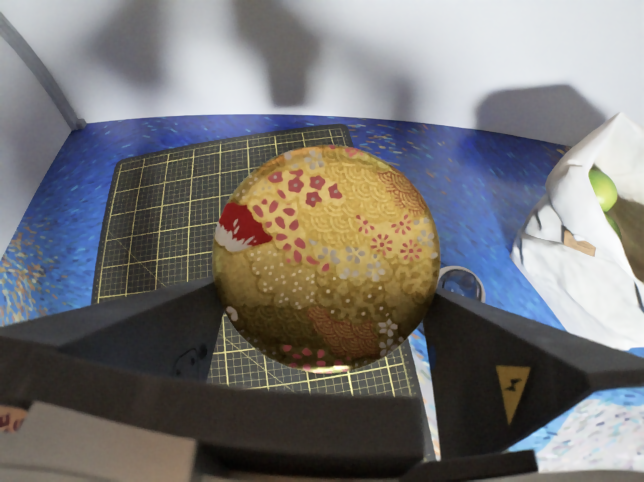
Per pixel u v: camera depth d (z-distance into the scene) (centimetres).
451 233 51.6
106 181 57.3
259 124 63.5
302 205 11.7
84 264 48.8
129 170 58.1
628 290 30.4
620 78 46.7
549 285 42.2
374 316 11.9
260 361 42.1
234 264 11.6
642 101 49.7
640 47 42.2
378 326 12.0
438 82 55.3
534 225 41.4
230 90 60.0
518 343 6.3
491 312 8.8
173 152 60.0
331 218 11.8
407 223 11.9
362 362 12.0
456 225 52.3
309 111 63.8
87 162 60.1
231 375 41.1
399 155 59.5
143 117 65.8
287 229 11.7
